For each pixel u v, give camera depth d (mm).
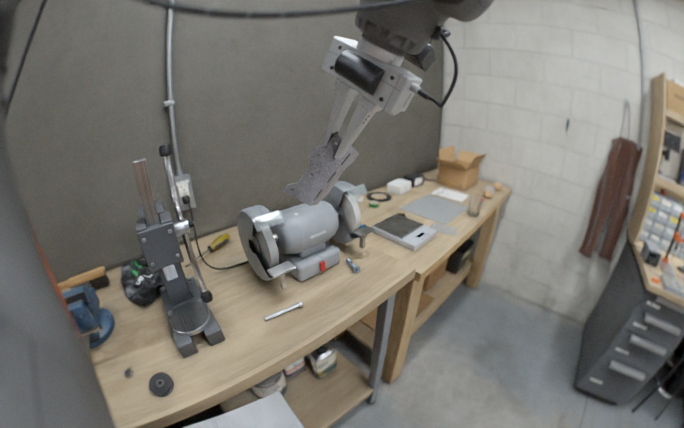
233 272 725
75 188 526
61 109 420
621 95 817
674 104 424
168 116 704
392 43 258
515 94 1406
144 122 651
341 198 783
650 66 558
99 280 560
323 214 705
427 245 961
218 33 712
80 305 327
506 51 1333
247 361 448
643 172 812
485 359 1273
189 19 621
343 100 356
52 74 351
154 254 378
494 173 1703
